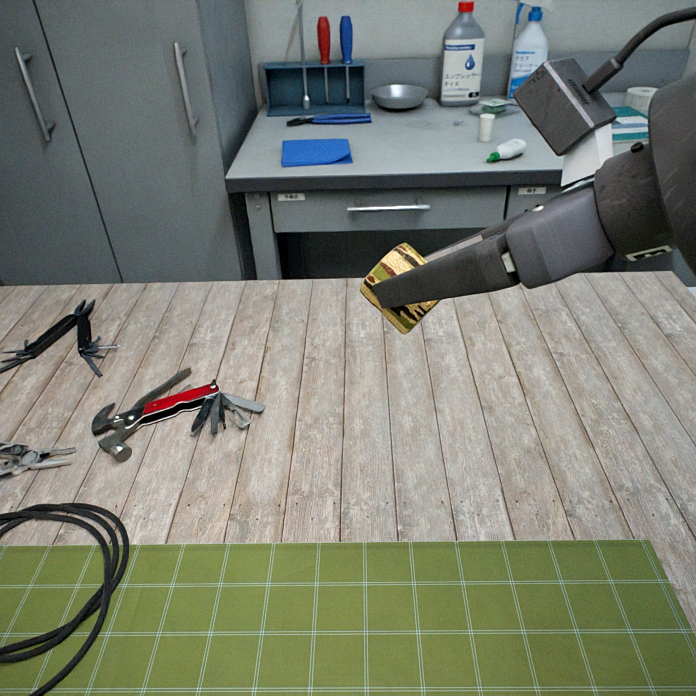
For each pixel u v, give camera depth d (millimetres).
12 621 527
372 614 522
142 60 1092
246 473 662
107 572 550
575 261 283
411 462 667
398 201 1184
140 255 1348
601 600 526
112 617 527
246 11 1476
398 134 1320
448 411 734
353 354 838
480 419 721
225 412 746
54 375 820
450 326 887
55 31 1064
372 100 1577
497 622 512
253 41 1518
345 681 476
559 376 783
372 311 928
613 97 1522
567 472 648
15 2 1036
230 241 1323
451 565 559
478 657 489
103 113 1153
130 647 505
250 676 482
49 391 792
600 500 616
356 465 666
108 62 1095
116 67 1100
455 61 1427
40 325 926
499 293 960
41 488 654
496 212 1196
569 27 1490
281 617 522
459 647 496
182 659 495
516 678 474
